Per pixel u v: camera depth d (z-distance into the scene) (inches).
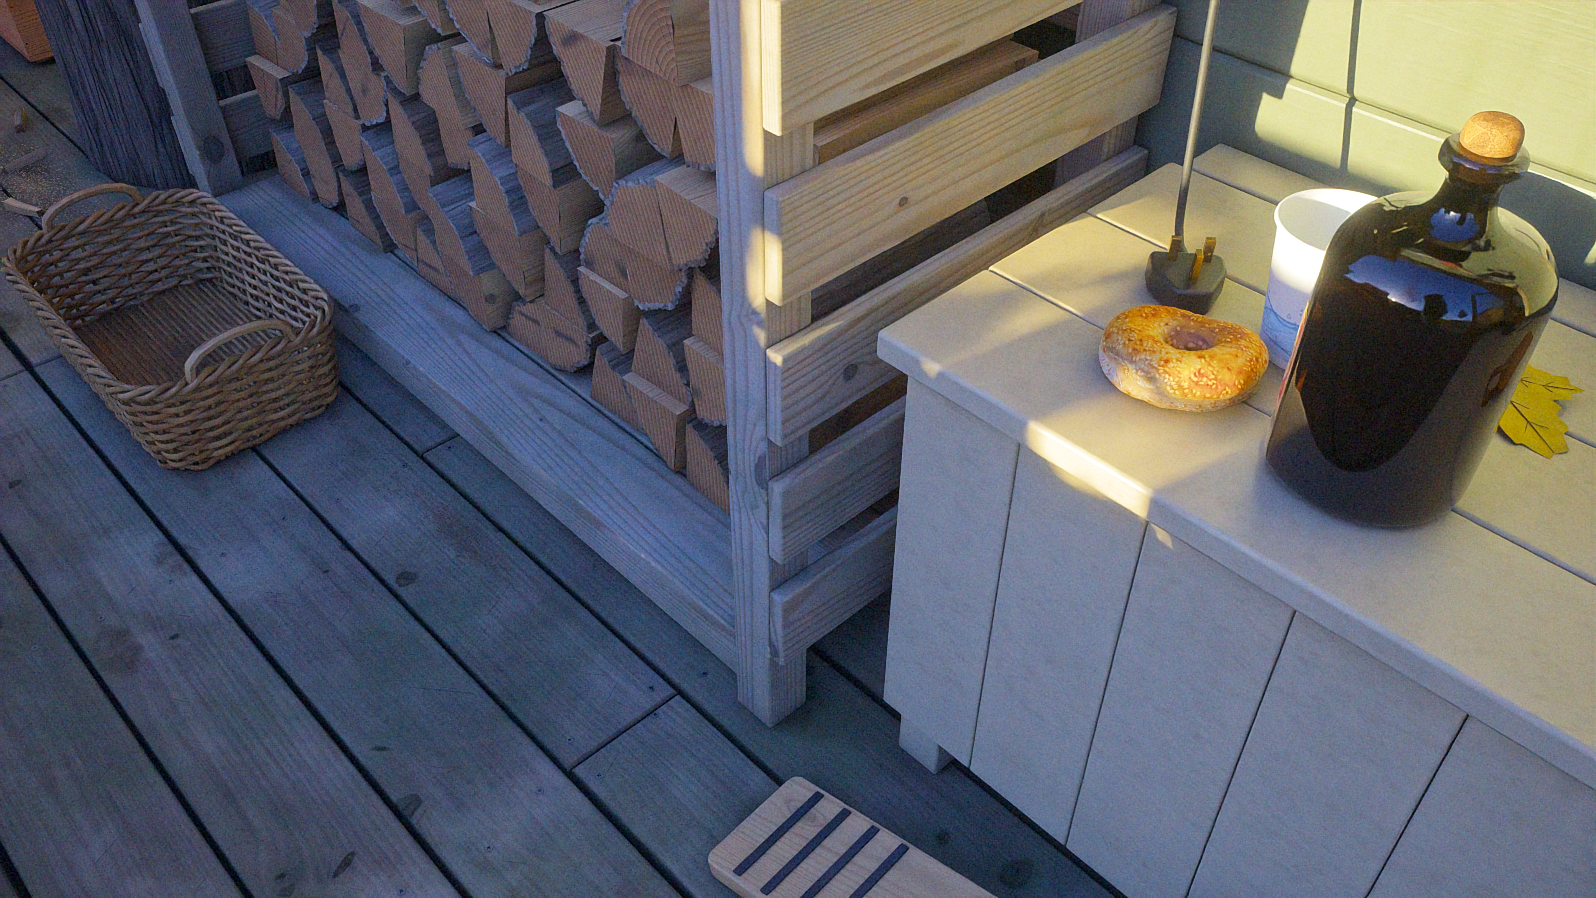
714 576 45.73
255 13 60.73
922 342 32.36
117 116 70.62
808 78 29.35
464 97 49.75
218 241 63.32
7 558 51.36
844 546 41.88
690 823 42.30
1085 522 31.52
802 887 39.05
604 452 50.75
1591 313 33.28
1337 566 26.55
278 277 63.98
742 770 43.84
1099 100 38.61
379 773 43.78
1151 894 36.71
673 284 44.33
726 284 34.09
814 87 29.63
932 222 35.62
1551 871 26.05
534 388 53.79
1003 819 42.42
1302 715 29.12
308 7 54.37
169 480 54.82
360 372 60.42
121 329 62.36
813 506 38.56
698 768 43.91
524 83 47.01
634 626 48.67
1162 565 30.22
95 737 44.90
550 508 51.28
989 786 43.53
